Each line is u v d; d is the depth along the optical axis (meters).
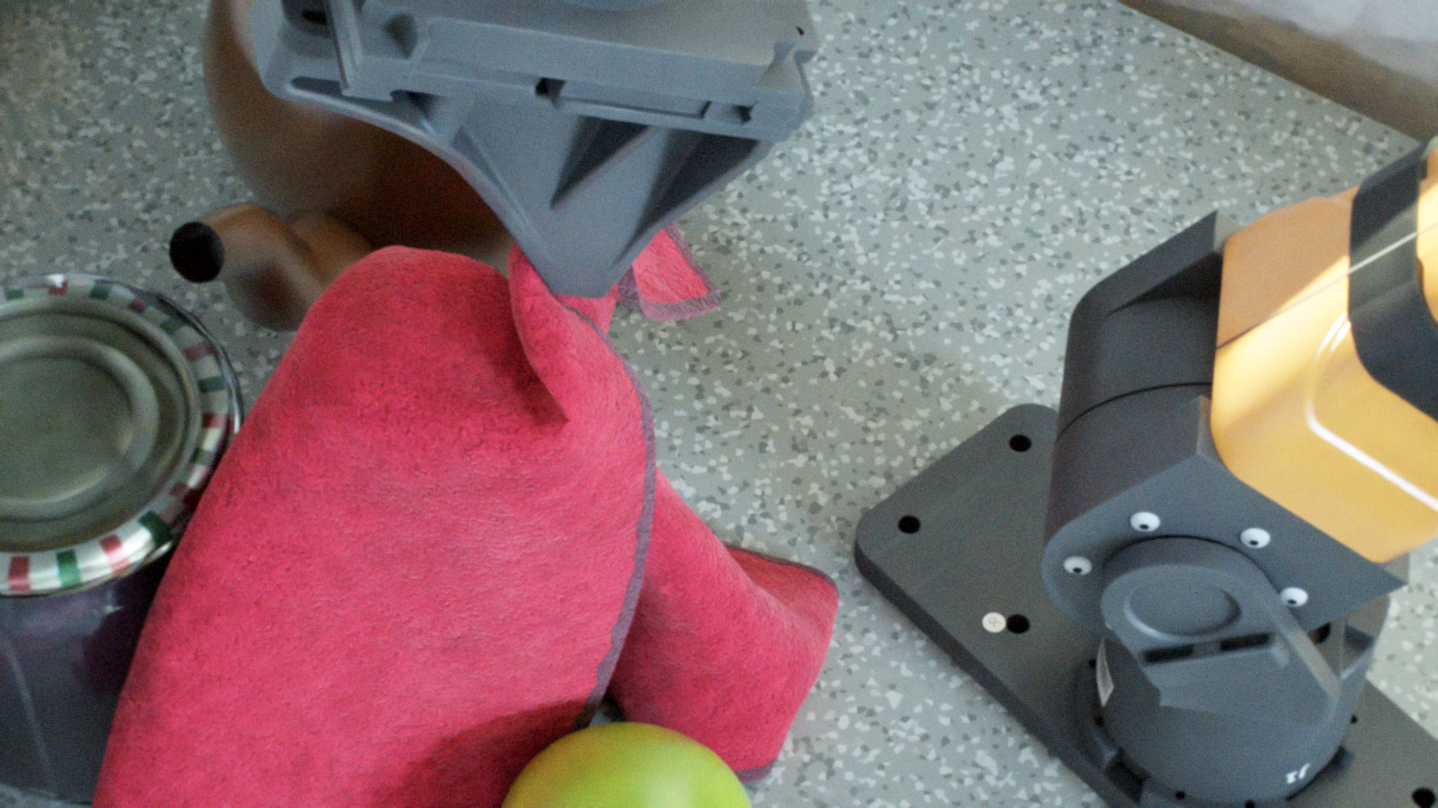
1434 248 0.604
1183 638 0.674
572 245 0.629
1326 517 0.642
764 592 0.757
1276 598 0.664
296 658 0.685
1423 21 0.904
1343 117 0.902
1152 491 0.644
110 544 0.677
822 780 0.768
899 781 0.768
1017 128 0.897
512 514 0.651
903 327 0.853
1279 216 0.655
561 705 0.719
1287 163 0.891
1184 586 0.660
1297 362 0.623
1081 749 0.763
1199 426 0.635
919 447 0.829
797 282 0.862
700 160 0.607
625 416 0.650
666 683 0.753
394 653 0.691
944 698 0.783
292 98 0.548
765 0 0.576
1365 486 0.634
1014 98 0.904
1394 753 0.763
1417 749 0.764
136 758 0.688
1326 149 0.894
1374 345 0.610
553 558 0.668
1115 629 0.674
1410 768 0.761
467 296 0.657
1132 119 0.900
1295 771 0.738
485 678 0.702
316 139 0.783
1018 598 0.789
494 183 0.600
